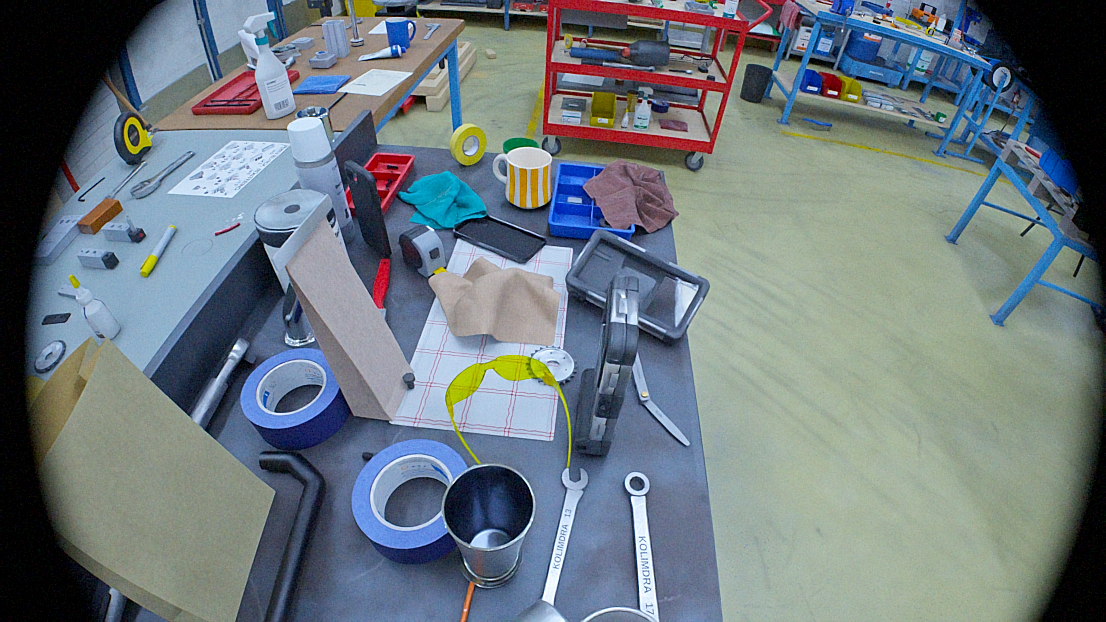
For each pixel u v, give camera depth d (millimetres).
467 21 5079
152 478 327
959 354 2052
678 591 468
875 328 2116
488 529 486
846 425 1737
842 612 1287
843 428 1727
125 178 943
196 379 569
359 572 456
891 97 3839
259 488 474
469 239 810
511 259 789
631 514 519
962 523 1488
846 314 2163
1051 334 2235
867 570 1373
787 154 3288
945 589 1334
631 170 946
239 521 437
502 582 457
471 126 944
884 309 2215
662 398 628
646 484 533
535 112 3393
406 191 916
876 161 3409
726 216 2638
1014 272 2597
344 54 1506
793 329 2063
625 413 607
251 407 514
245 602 423
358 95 1282
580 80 3365
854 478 1588
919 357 2014
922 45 3077
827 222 2704
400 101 1445
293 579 415
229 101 1216
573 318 716
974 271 2539
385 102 1268
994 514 1513
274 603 393
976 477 1614
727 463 1597
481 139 980
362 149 972
